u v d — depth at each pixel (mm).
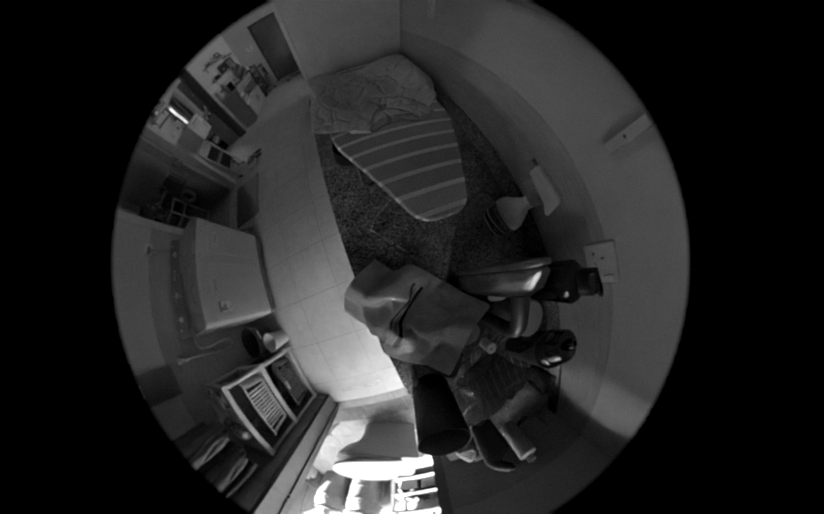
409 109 293
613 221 118
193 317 462
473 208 407
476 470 246
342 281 1289
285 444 489
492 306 345
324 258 1302
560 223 262
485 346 348
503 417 354
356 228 403
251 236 1155
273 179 1370
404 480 891
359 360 1238
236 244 935
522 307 196
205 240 602
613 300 138
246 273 988
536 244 357
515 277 189
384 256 398
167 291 326
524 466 153
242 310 826
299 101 1491
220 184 1154
